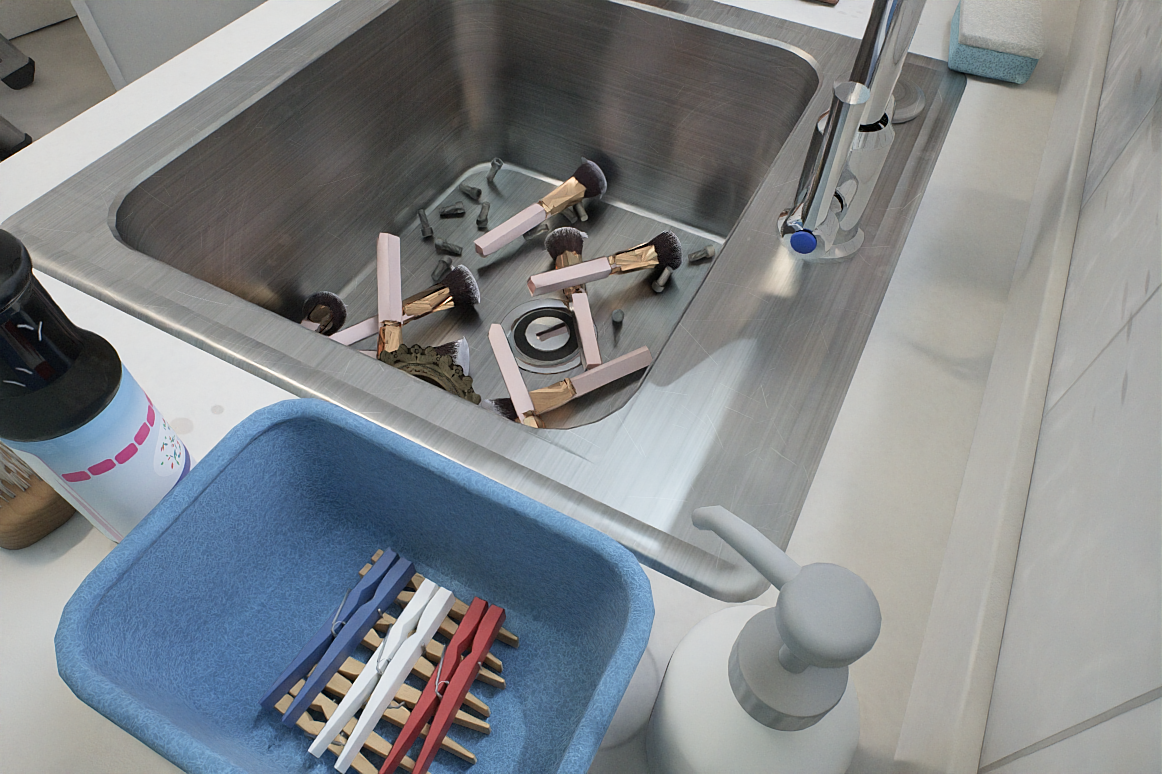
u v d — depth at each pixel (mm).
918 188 493
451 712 272
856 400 392
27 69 2121
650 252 702
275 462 301
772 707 192
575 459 363
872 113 387
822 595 170
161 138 510
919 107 544
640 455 366
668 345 409
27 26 2315
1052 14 649
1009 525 282
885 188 495
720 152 698
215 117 526
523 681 297
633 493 353
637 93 696
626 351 670
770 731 206
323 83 596
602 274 686
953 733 239
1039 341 339
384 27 635
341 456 306
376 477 305
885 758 288
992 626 259
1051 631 221
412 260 734
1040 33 564
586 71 706
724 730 211
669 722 227
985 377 403
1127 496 210
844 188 397
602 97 717
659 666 307
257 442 289
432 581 322
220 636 303
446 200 790
